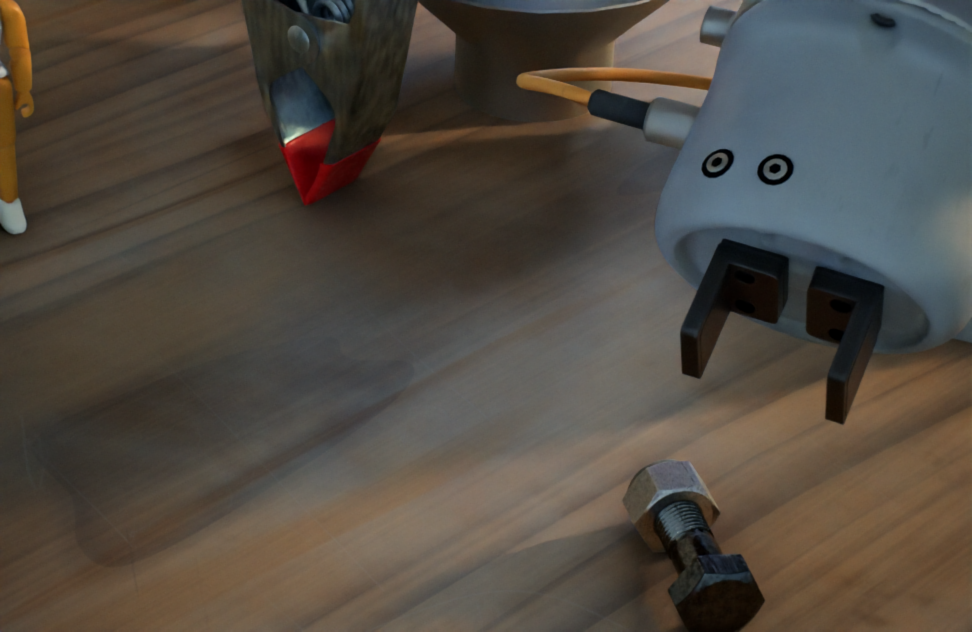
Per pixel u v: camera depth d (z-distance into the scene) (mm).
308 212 796
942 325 500
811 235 494
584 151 836
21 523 652
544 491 669
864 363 504
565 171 824
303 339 731
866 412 705
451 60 894
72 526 651
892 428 699
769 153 504
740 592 609
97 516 655
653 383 715
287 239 781
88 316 740
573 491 669
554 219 796
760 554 647
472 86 859
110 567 637
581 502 665
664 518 636
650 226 794
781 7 521
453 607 625
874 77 511
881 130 504
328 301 750
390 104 781
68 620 618
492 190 812
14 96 862
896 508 666
